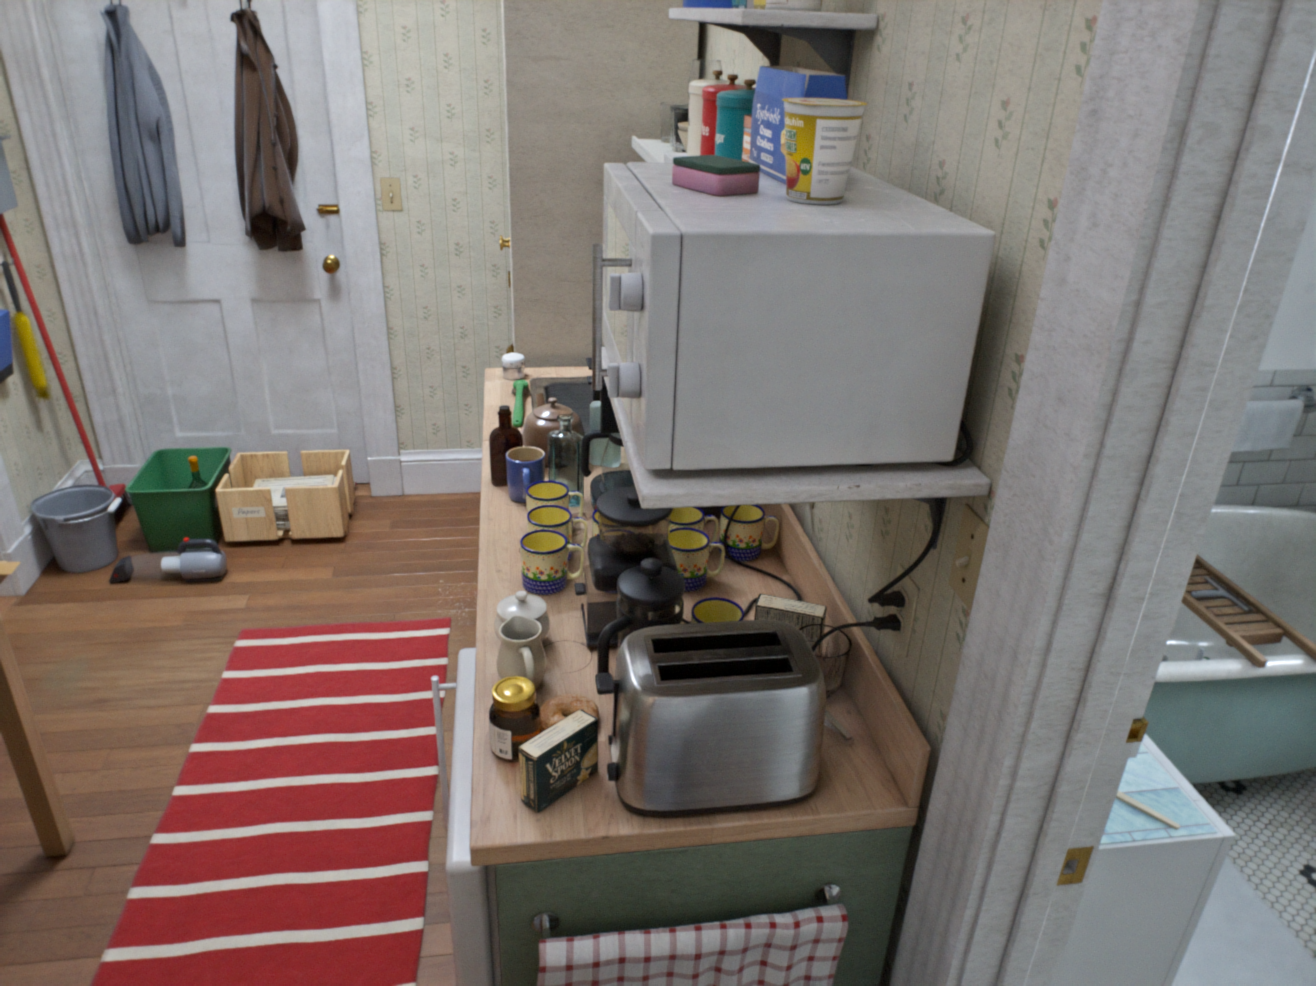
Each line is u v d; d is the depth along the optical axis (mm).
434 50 3249
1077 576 934
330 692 2799
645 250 956
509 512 1939
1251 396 2697
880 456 1066
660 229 928
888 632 1400
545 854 1188
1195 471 899
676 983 1240
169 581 3305
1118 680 991
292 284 3609
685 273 939
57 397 3538
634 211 1026
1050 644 974
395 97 3296
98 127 3277
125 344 3607
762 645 1272
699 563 1674
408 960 2024
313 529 3530
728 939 1222
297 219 3399
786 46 1790
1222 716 2182
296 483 3680
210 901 2138
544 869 1199
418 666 2924
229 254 3527
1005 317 1037
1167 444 867
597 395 1950
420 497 3933
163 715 2691
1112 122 816
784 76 1171
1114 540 921
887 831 1261
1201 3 712
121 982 1954
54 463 3497
